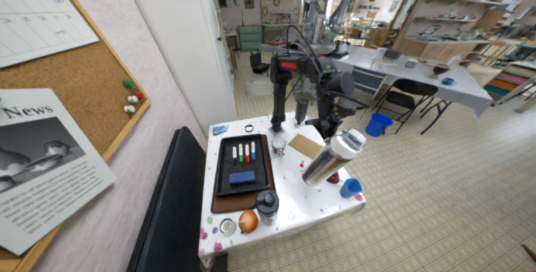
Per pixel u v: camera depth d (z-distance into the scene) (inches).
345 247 39.56
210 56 33.55
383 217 45.18
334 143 14.62
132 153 18.35
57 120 10.63
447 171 57.62
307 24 71.73
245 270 36.05
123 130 16.76
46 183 9.33
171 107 31.27
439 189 51.78
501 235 40.17
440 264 35.89
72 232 10.69
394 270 35.43
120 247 14.20
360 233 42.05
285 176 26.46
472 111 93.07
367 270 35.66
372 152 65.90
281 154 30.28
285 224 20.53
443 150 66.45
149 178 20.61
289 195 23.80
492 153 64.77
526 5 180.68
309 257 38.05
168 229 18.39
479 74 152.33
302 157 29.68
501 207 46.23
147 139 21.77
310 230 43.01
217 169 25.24
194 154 32.39
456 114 90.05
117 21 19.18
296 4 187.56
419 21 115.55
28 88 9.35
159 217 17.32
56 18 11.46
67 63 11.99
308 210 21.97
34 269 8.43
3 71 8.34
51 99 10.48
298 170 27.39
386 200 49.28
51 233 9.09
